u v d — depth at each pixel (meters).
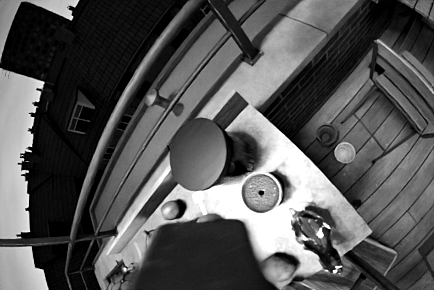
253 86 0.617
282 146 0.435
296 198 0.396
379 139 0.884
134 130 2.552
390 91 0.551
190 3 0.351
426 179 0.644
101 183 2.935
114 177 2.781
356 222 0.306
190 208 0.575
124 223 1.005
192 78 0.555
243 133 0.504
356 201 0.914
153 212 0.688
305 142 1.184
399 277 0.609
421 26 0.596
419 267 0.528
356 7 0.426
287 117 0.887
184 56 2.132
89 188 0.600
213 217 0.108
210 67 1.822
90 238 0.879
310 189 0.380
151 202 0.608
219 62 1.760
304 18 0.525
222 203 0.509
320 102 1.061
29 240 0.535
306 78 0.685
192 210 0.569
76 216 0.664
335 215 0.337
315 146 1.139
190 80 0.558
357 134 0.978
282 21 0.577
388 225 0.765
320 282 0.837
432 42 0.554
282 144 0.435
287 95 0.699
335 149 0.952
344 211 0.327
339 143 1.045
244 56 0.652
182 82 2.051
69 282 1.028
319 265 0.332
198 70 0.544
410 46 0.710
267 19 1.492
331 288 0.786
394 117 0.826
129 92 0.445
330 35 0.489
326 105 1.122
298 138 1.217
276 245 0.401
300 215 0.355
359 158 0.954
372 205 0.858
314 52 0.520
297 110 0.902
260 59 0.615
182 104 1.968
